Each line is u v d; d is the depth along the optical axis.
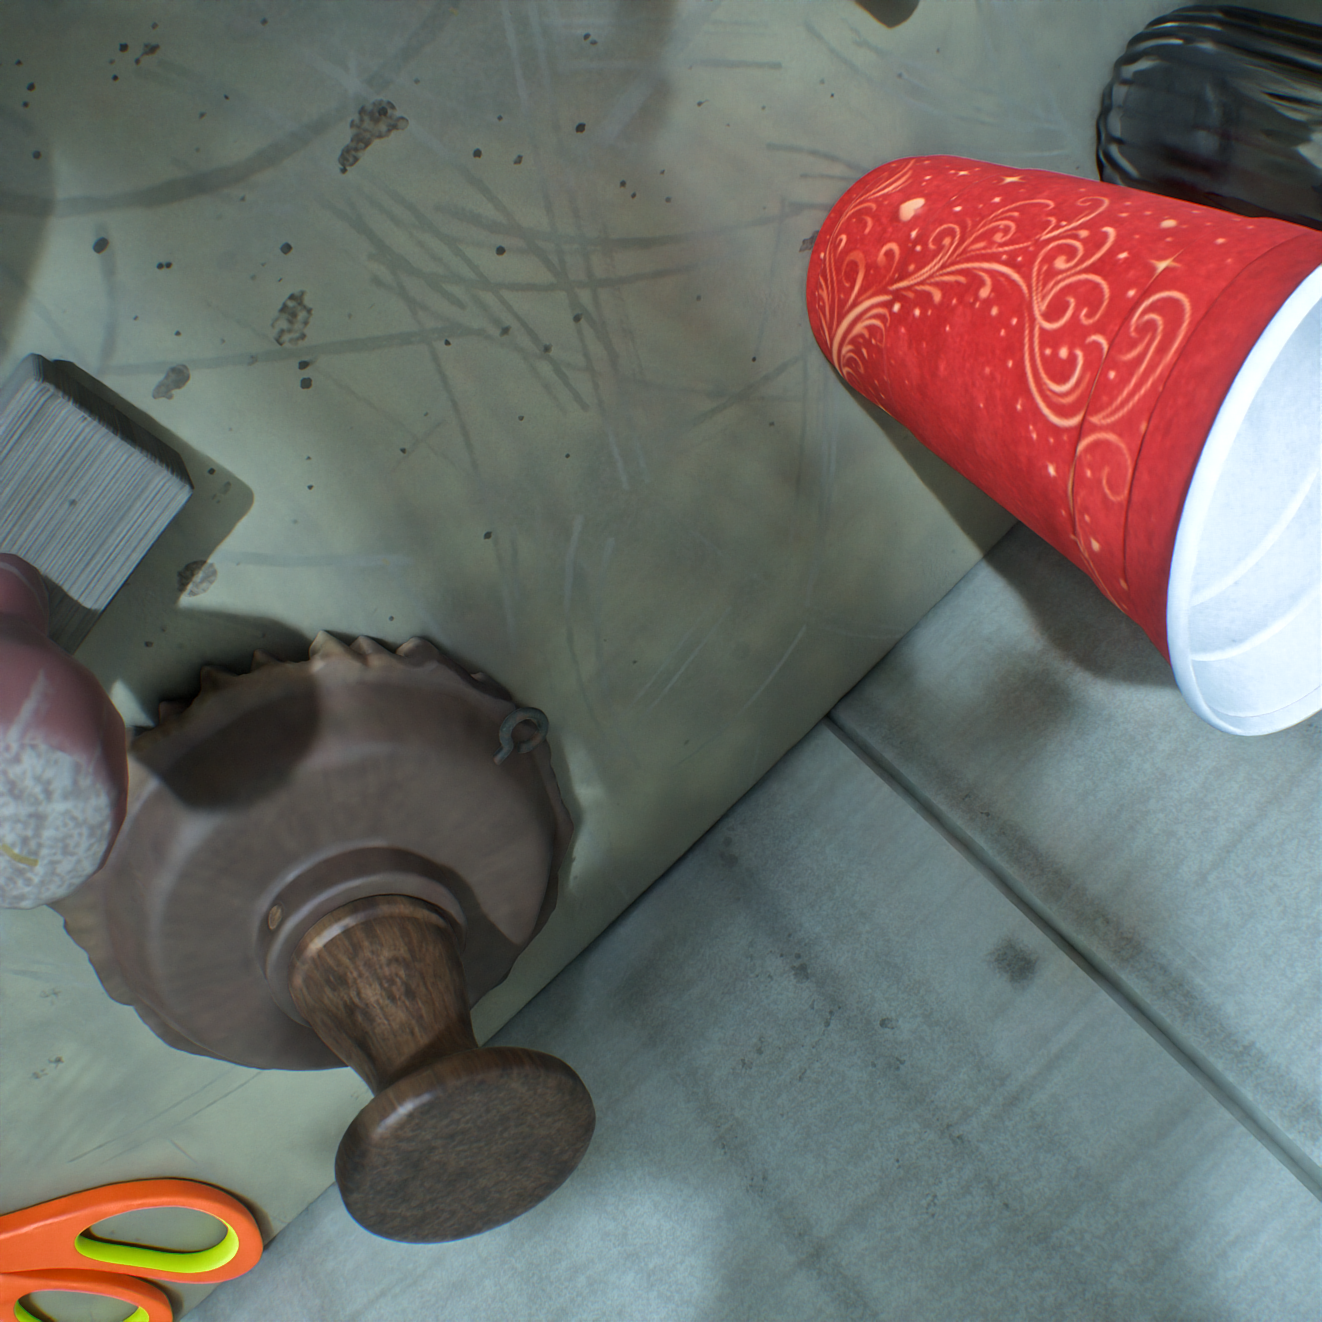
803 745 0.300
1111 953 0.233
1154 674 0.260
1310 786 0.227
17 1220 0.245
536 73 0.188
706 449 0.242
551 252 0.206
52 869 0.130
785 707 0.288
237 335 0.187
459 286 0.201
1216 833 0.234
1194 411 0.147
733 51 0.202
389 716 0.214
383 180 0.185
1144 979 0.227
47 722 0.126
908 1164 0.231
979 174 0.207
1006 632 0.286
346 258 0.189
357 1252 0.285
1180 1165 0.203
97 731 0.133
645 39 0.193
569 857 0.278
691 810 0.290
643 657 0.260
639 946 0.293
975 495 0.284
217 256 0.178
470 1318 0.259
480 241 0.199
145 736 0.202
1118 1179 0.208
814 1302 0.224
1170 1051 0.217
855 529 0.271
